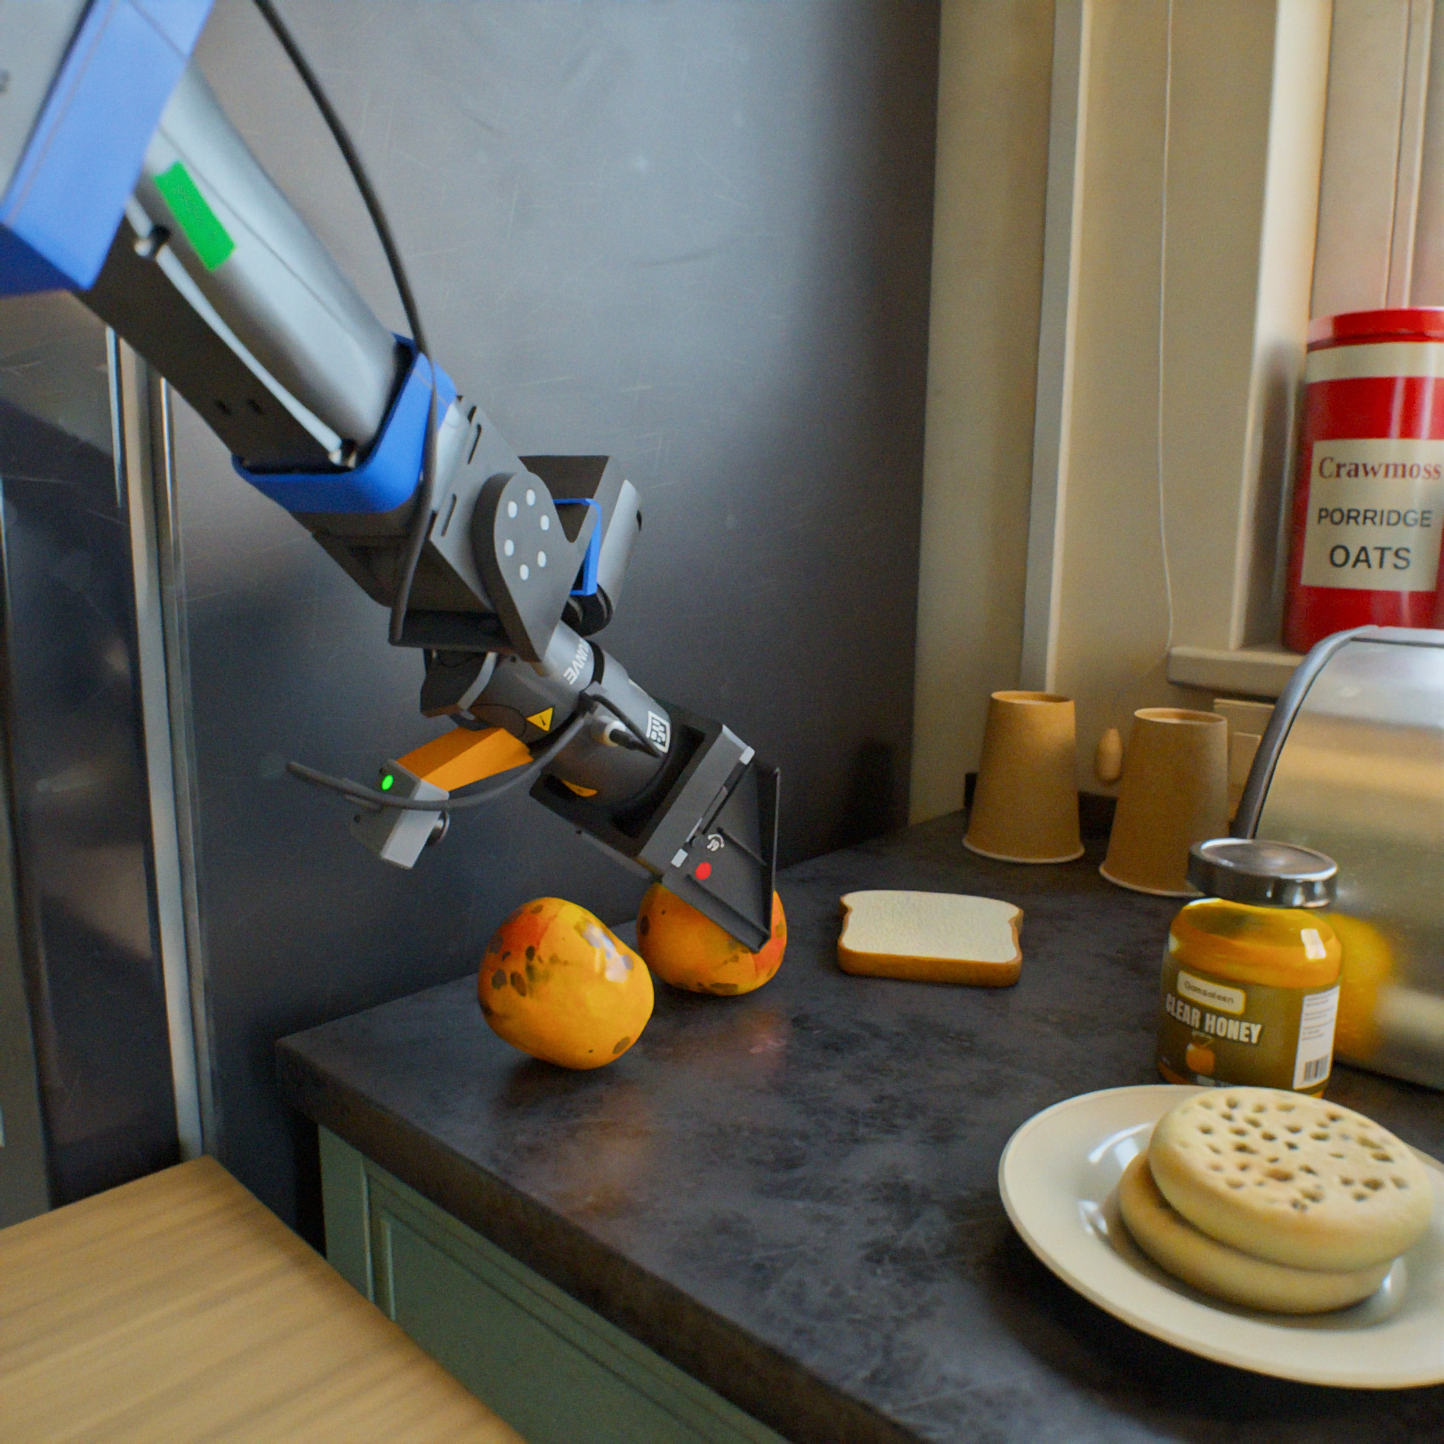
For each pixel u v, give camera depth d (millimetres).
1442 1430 311
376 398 361
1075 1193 402
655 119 696
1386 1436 309
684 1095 498
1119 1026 571
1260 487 852
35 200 228
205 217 290
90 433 485
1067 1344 347
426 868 644
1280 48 778
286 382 333
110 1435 367
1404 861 518
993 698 858
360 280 568
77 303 474
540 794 577
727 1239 398
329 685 585
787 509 837
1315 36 829
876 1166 445
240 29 507
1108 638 911
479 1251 482
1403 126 829
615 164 677
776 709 858
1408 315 748
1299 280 863
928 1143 462
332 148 547
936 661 1018
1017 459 944
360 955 619
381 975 630
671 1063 527
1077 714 937
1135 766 785
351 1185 550
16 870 489
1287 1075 473
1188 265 835
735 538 800
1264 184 793
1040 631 932
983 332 949
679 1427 409
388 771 493
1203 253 826
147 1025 536
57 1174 514
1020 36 895
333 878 601
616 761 519
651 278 710
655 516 740
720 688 808
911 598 974
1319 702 589
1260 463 846
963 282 955
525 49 620
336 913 605
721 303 759
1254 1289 348
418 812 475
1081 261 887
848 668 919
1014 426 942
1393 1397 324
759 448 806
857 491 898
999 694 883
